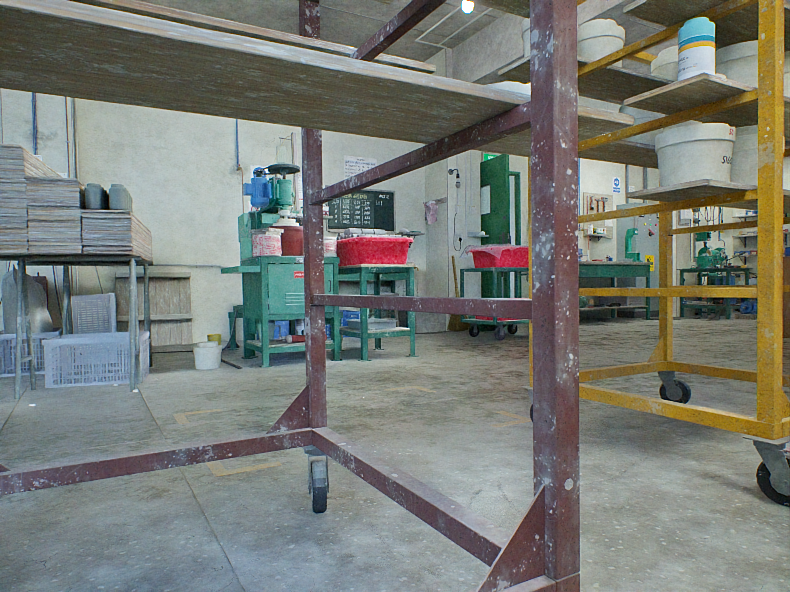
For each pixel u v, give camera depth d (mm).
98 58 539
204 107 691
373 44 1039
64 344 3118
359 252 4057
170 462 1201
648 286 7837
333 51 1112
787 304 5149
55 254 2895
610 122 781
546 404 659
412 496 941
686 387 2384
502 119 726
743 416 1425
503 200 6294
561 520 653
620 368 2273
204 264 5523
